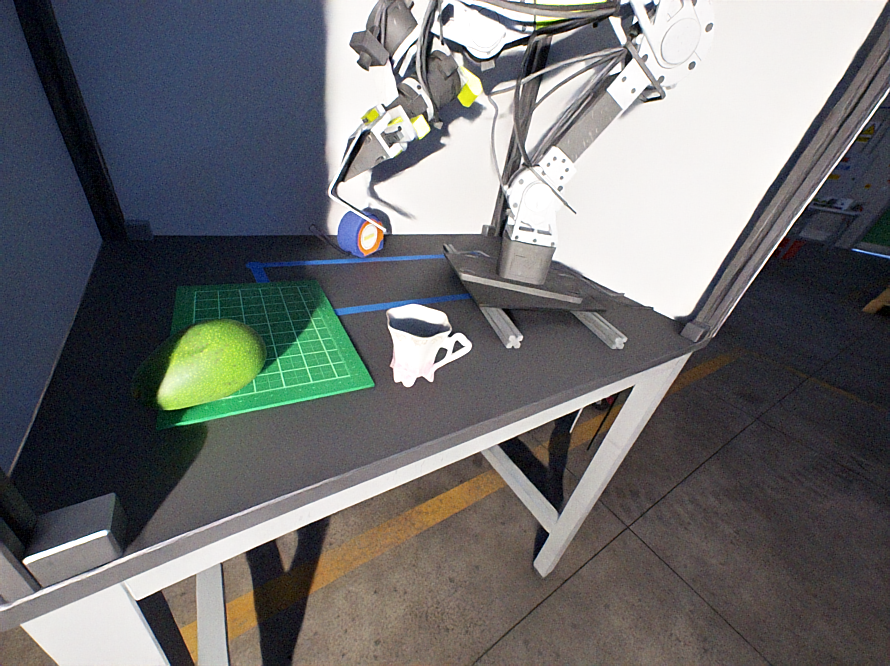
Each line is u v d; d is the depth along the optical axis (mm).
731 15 544
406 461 308
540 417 435
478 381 403
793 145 509
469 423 342
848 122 449
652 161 655
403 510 1151
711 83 572
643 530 1232
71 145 497
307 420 313
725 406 1985
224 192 634
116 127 529
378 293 558
